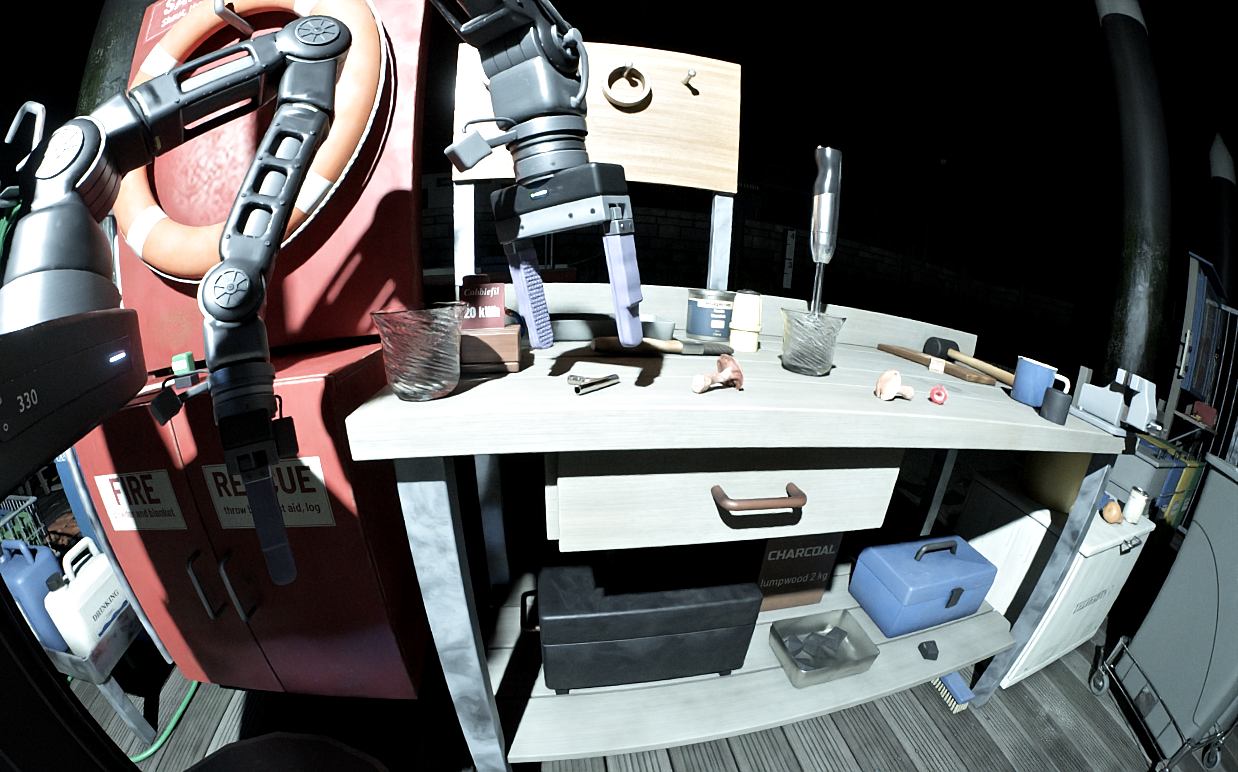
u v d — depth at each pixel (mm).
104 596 653
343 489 620
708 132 710
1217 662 383
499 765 644
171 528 587
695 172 748
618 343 579
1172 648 574
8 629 169
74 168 136
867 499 505
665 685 822
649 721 738
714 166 745
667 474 447
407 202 673
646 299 872
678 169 742
